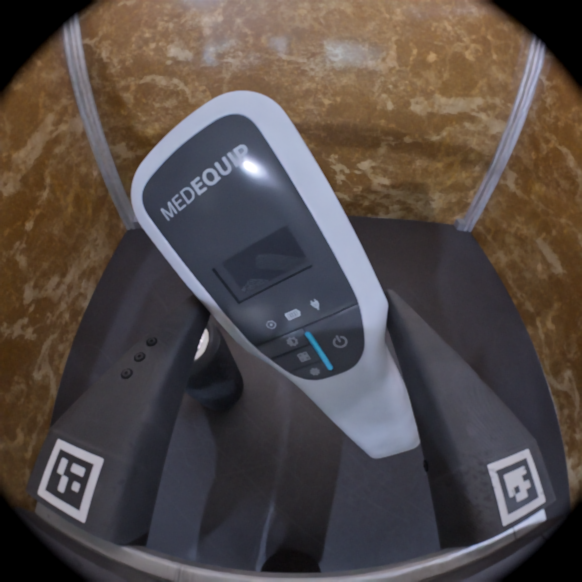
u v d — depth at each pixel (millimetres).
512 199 460
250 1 237
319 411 353
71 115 303
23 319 265
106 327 421
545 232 370
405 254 567
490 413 55
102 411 53
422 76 346
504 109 358
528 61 230
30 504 161
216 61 331
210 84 368
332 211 72
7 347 223
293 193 68
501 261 529
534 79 251
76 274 413
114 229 547
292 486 284
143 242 574
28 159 233
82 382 347
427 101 390
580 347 276
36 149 244
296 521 252
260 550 222
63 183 339
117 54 267
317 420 344
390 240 596
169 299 469
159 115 402
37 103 203
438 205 614
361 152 505
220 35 288
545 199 354
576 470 199
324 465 303
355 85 381
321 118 442
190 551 210
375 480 287
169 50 293
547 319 376
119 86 326
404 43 295
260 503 267
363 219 645
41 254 308
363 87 383
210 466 295
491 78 307
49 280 333
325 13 261
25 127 200
